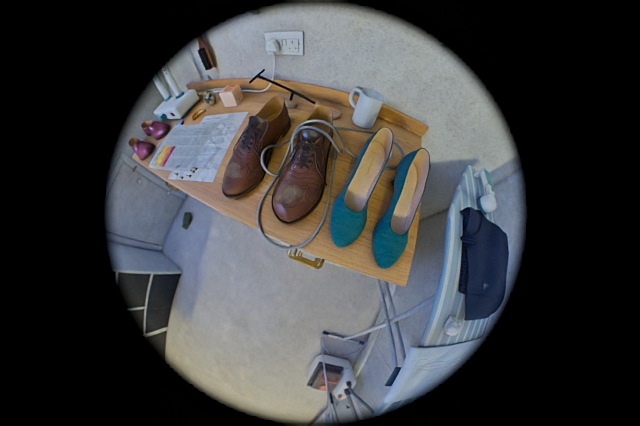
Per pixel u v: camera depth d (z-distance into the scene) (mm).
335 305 1001
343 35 241
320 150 290
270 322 938
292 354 859
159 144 390
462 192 334
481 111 225
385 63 280
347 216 282
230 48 319
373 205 333
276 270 1069
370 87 373
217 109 440
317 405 666
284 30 253
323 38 264
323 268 1088
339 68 348
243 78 440
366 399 472
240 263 1069
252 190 333
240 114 424
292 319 956
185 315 875
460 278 252
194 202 1211
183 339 785
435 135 410
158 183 852
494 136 250
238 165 301
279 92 470
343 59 315
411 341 545
